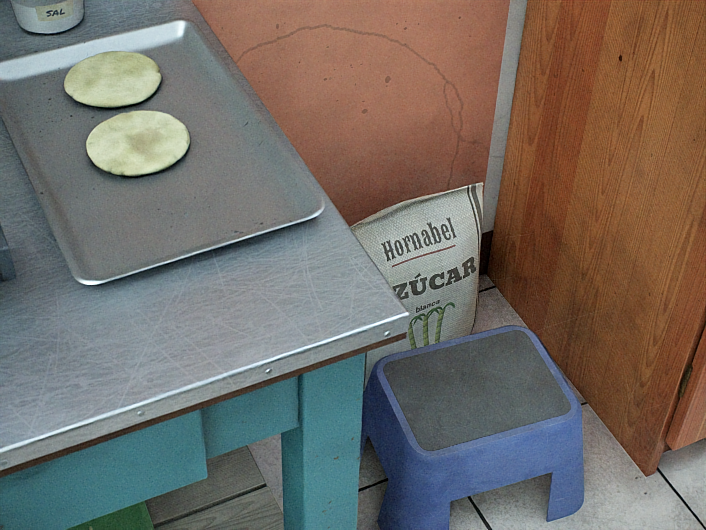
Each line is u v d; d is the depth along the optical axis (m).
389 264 1.896
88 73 1.316
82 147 1.239
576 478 1.882
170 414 1.017
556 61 1.867
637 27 1.645
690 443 1.912
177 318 1.061
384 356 1.988
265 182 1.203
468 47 1.915
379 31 1.808
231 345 1.039
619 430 2.024
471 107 2.011
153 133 1.238
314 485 1.247
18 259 1.113
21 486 1.017
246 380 1.029
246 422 1.137
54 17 1.377
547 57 1.889
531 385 1.845
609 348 1.975
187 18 1.430
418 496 1.781
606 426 2.063
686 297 1.725
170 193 1.187
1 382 1.002
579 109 1.846
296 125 1.860
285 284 1.096
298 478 1.254
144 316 1.062
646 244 1.782
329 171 1.960
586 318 2.018
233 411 1.116
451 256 1.940
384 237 1.894
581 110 1.841
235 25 1.682
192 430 1.071
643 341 1.869
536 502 1.946
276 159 1.216
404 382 1.843
